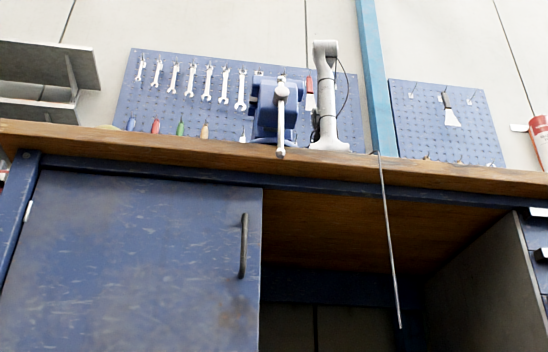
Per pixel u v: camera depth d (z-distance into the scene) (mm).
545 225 1202
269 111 1086
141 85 2129
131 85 2120
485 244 1313
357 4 2640
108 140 1051
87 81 2036
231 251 1034
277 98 1064
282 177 1142
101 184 1073
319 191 1153
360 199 1243
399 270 1661
